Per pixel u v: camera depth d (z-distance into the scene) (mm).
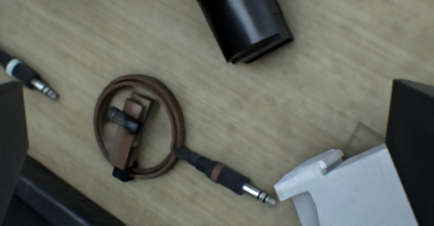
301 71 277
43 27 334
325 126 277
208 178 306
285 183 263
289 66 279
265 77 285
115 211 333
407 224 244
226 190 303
